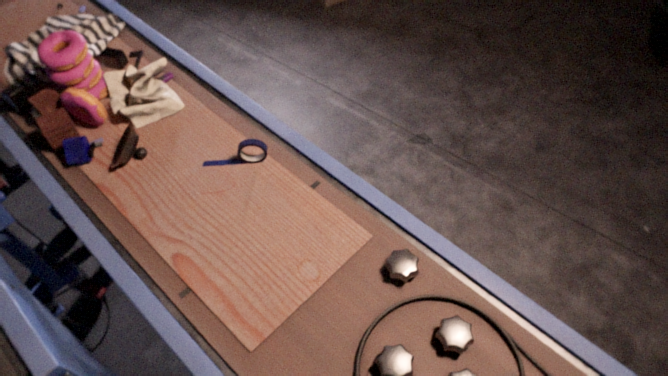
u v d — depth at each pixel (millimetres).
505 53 2451
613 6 2690
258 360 748
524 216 1841
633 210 1845
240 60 2463
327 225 896
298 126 2164
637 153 2021
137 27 1297
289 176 970
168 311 808
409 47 2497
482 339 760
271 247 870
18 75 1180
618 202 1870
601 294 1637
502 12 2674
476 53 2455
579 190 1910
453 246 861
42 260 1420
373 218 907
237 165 991
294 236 883
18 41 1275
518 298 797
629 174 1953
